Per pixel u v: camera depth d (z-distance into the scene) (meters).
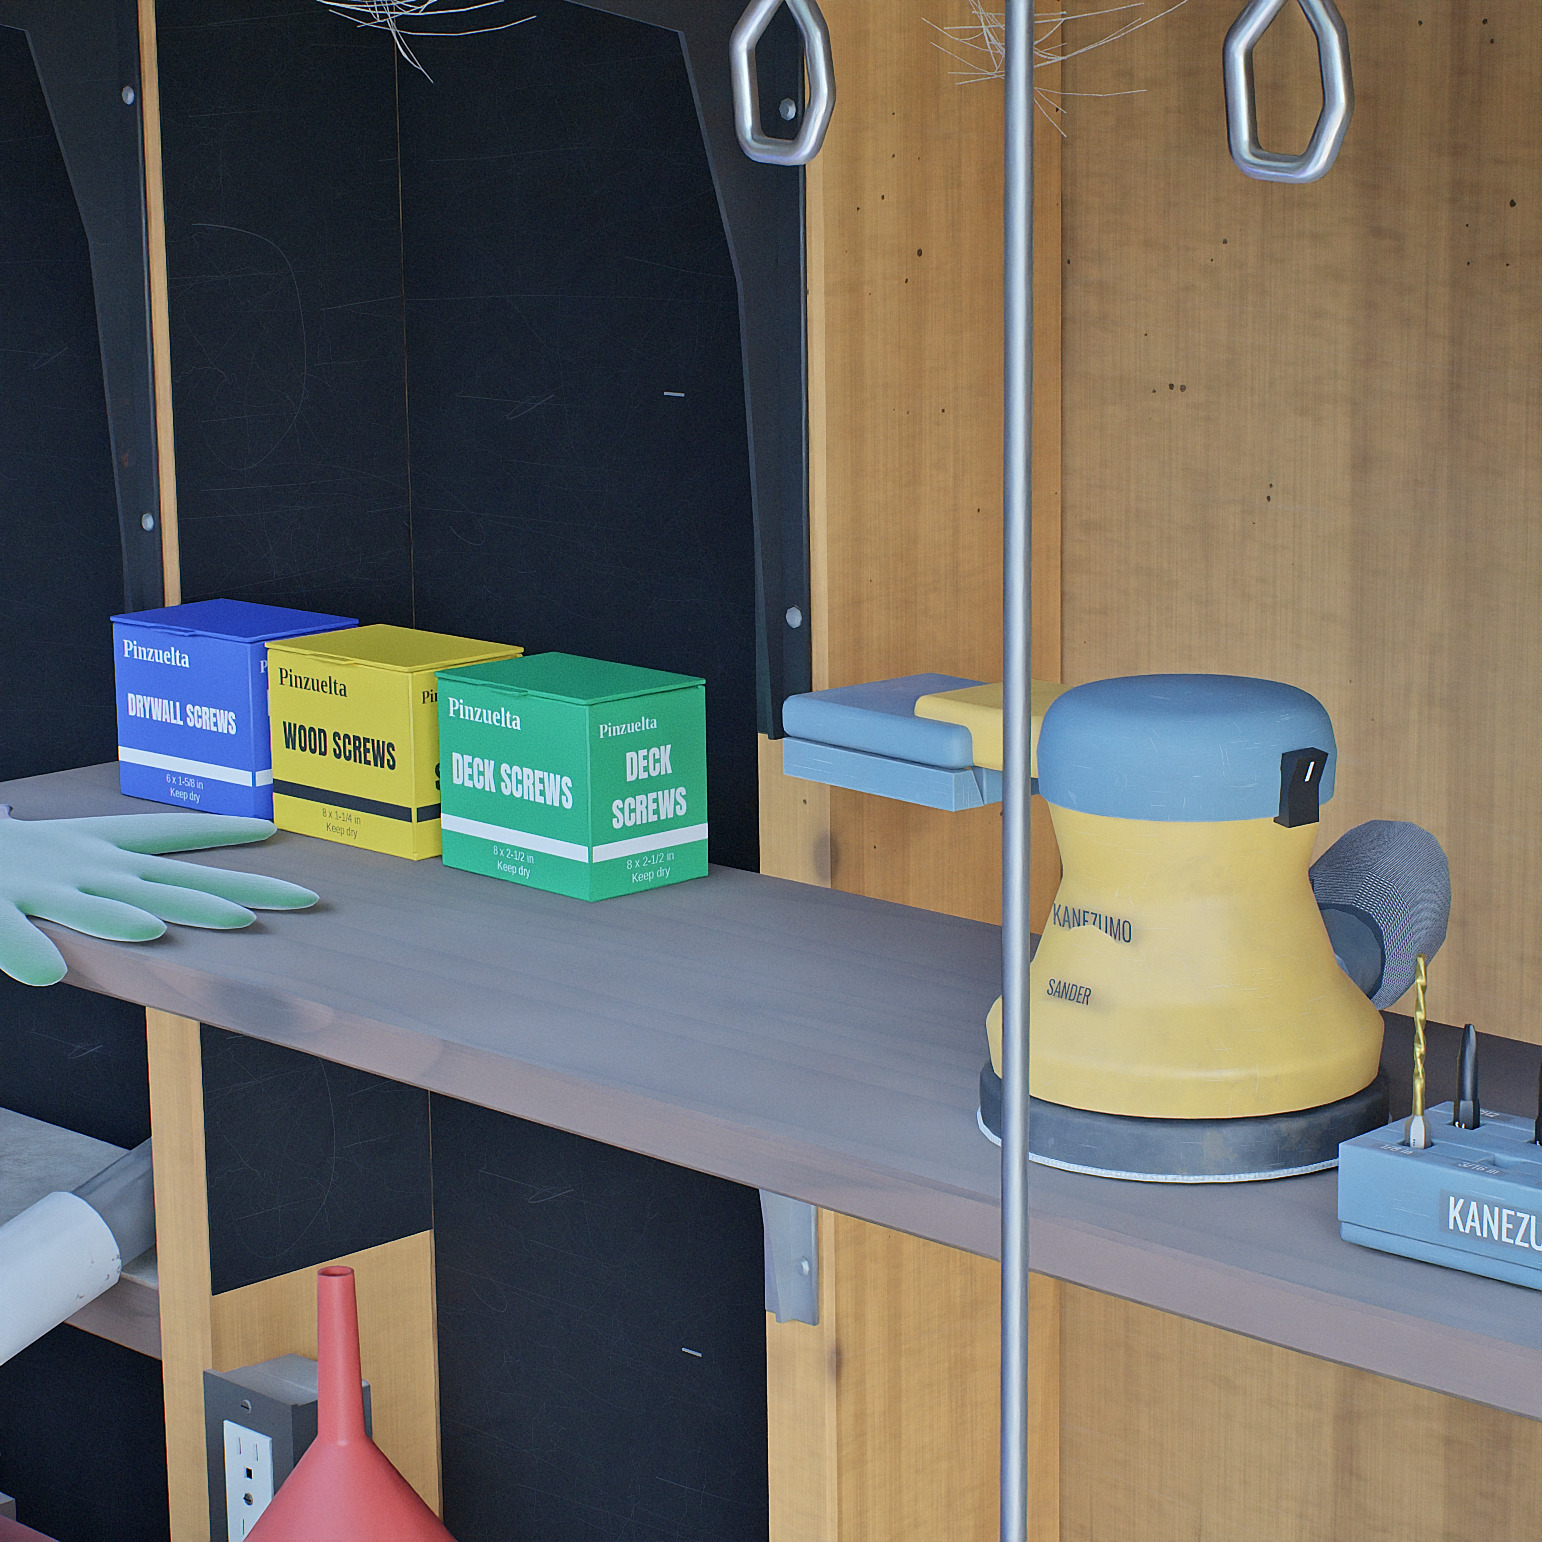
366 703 1.546
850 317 1.455
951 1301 1.572
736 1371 1.772
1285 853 1.137
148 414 1.740
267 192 1.759
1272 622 1.493
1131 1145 1.124
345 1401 1.587
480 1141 1.878
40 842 1.551
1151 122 1.497
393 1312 1.905
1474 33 1.389
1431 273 1.417
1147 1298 1.077
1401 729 1.457
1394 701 1.458
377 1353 1.901
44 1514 2.205
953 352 1.498
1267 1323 1.048
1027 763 0.725
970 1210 1.121
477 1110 1.876
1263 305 1.473
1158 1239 1.078
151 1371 2.107
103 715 2.046
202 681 1.622
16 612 2.088
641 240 1.704
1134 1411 1.605
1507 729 1.424
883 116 1.454
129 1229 1.863
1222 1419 1.572
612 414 1.734
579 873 1.469
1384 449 1.444
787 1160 1.172
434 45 1.781
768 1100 1.211
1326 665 1.478
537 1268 1.862
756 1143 1.180
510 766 1.490
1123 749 1.123
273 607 1.673
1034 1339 1.613
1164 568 1.526
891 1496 1.562
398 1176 1.893
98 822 1.582
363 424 1.816
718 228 1.669
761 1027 1.293
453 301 1.798
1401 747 1.459
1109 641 1.552
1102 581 1.550
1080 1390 1.625
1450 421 1.421
